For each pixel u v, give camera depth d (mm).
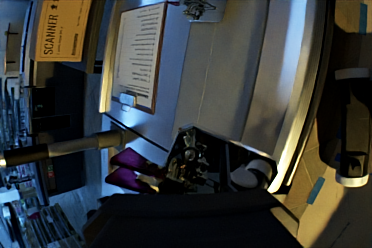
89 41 683
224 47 396
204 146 164
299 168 1076
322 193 977
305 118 344
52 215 5441
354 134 709
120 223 78
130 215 86
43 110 2389
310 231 1020
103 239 63
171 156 168
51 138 2600
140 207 91
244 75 377
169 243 64
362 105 672
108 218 85
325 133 960
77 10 668
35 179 2469
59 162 2804
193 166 144
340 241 871
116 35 639
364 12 689
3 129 8061
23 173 5555
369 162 672
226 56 396
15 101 8098
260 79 358
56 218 5201
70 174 3026
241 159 165
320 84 309
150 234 70
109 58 666
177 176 138
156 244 63
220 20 374
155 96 539
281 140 324
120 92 619
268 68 345
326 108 944
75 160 3049
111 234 68
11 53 2545
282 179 356
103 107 714
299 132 323
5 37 2338
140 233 70
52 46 646
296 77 296
